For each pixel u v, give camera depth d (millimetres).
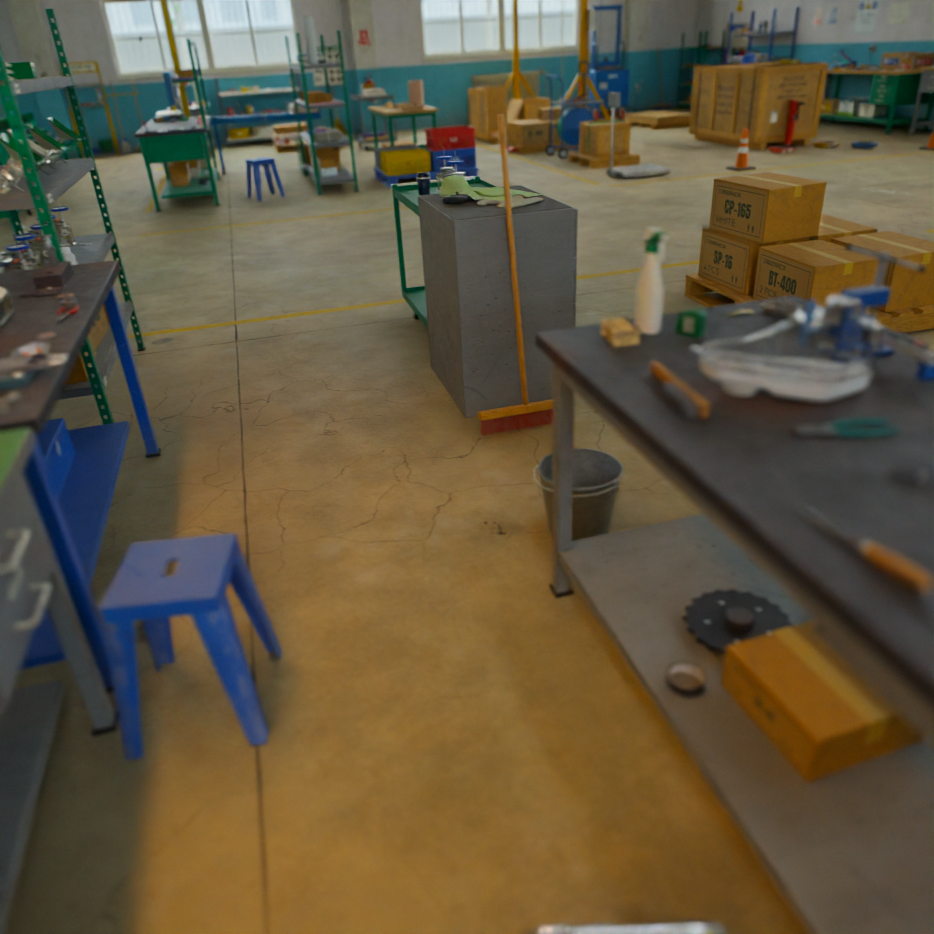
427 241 3727
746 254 4475
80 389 3382
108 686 2145
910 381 1651
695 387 1684
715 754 1650
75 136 4020
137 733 1908
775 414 1546
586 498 2514
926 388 1616
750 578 2171
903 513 1213
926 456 1366
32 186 2983
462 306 3343
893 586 1058
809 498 1265
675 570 2221
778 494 1281
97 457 3062
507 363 3528
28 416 1738
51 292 2651
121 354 3189
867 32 12601
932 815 1498
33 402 1810
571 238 3336
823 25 13488
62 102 14355
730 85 11152
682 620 2031
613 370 1794
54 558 1801
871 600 1035
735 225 4583
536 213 3243
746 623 1943
